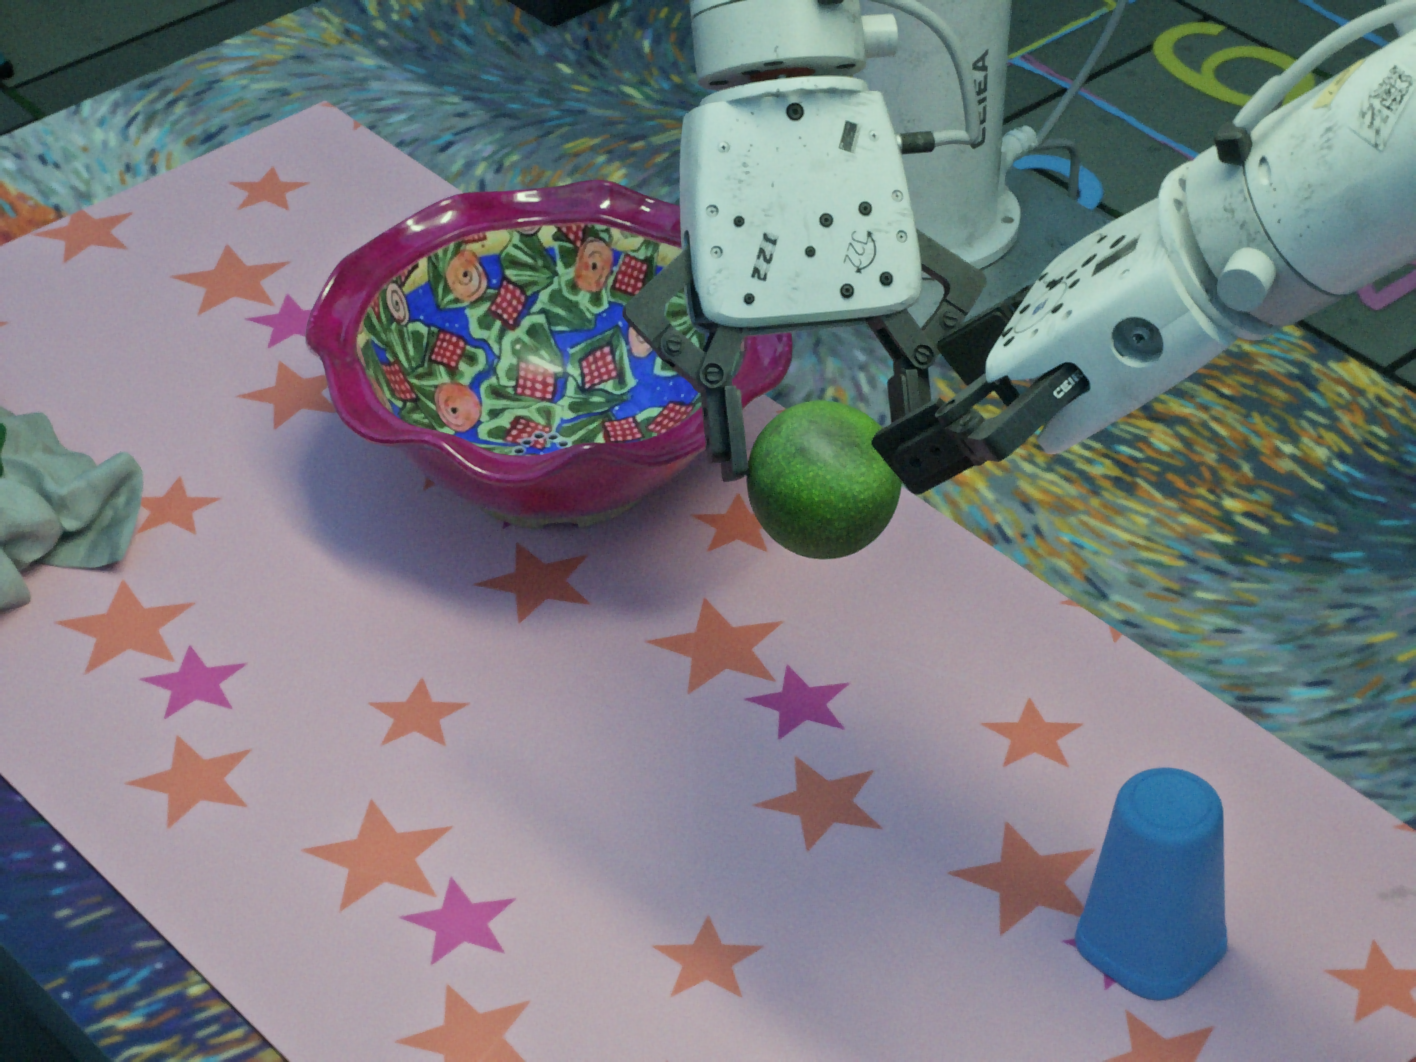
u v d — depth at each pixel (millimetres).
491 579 1630
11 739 1535
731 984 1405
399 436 1553
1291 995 1399
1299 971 1410
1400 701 1556
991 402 1754
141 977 1414
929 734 1535
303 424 1736
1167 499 1685
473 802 1498
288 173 1941
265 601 1617
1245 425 1736
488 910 1442
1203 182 1104
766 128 1261
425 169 1944
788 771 1515
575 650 1585
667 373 1719
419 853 1471
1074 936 1428
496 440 1700
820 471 1240
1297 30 3544
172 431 1732
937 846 1474
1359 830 1481
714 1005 1395
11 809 1500
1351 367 1779
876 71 1766
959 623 1601
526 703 1554
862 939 1427
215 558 1644
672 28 2085
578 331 1744
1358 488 1691
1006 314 1244
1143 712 1547
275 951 1422
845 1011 1392
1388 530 1663
